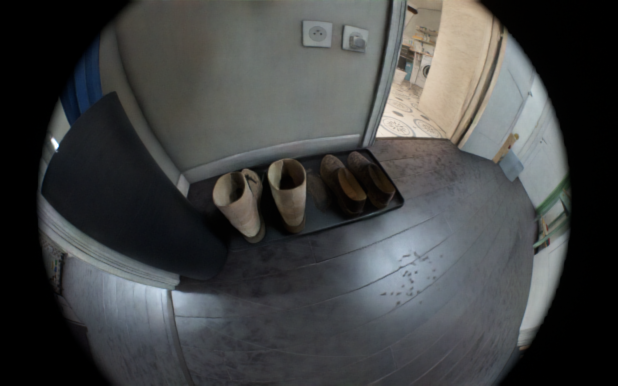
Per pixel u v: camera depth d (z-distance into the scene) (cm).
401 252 39.9
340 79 38.2
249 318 30.8
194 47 17.9
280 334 28.9
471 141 65.7
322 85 39.3
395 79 168.6
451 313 25.8
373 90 42.7
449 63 48.9
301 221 40.5
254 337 28.0
